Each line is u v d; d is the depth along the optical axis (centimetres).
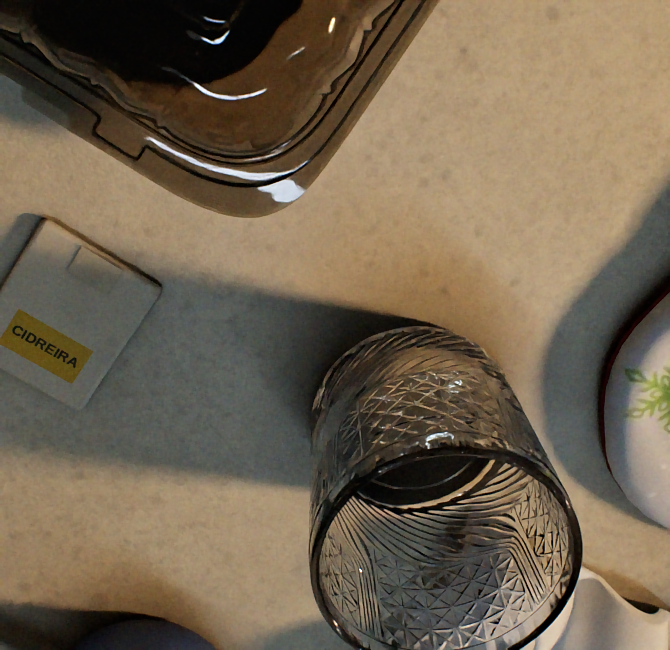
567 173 34.6
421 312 36.4
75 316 35.1
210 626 41.8
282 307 36.0
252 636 42.2
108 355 35.8
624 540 41.3
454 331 36.8
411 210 34.8
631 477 37.9
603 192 35.0
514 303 36.5
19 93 32.3
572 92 33.4
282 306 36.0
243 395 37.4
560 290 36.4
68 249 34.1
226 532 39.9
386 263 35.6
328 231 34.9
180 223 34.5
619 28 32.7
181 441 38.1
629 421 36.8
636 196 35.1
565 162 34.4
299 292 35.8
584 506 40.5
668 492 38.0
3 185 33.5
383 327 36.6
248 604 41.5
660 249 36.0
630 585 42.3
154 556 40.2
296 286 35.7
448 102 33.3
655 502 38.3
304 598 41.5
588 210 35.2
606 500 40.4
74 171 33.5
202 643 41.2
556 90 33.4
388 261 35.5
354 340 36.7
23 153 33.1
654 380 36.2
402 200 34.6
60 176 33.5
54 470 38.2
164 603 41.2
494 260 35.8
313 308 36.1
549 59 32.9
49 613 41.0
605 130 34.0
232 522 39.7
